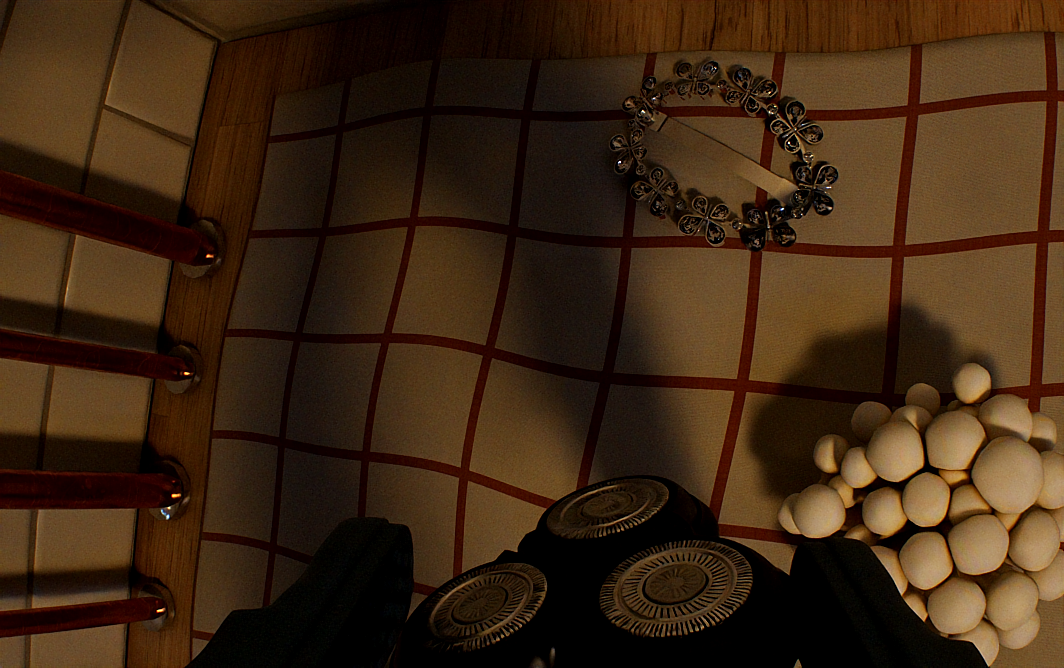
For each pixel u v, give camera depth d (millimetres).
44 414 430
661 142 363
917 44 315
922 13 315
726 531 326
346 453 421
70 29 418
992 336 287
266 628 88
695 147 346
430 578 387
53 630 399
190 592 464
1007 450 214
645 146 366
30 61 398
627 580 114
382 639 109
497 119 405
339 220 445
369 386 420
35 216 379
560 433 367
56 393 436
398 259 422
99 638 465
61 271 433
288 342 450
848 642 91
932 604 218
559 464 365
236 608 443
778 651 97
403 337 414
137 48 462
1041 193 284
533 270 385
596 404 361
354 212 440
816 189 321
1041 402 275
